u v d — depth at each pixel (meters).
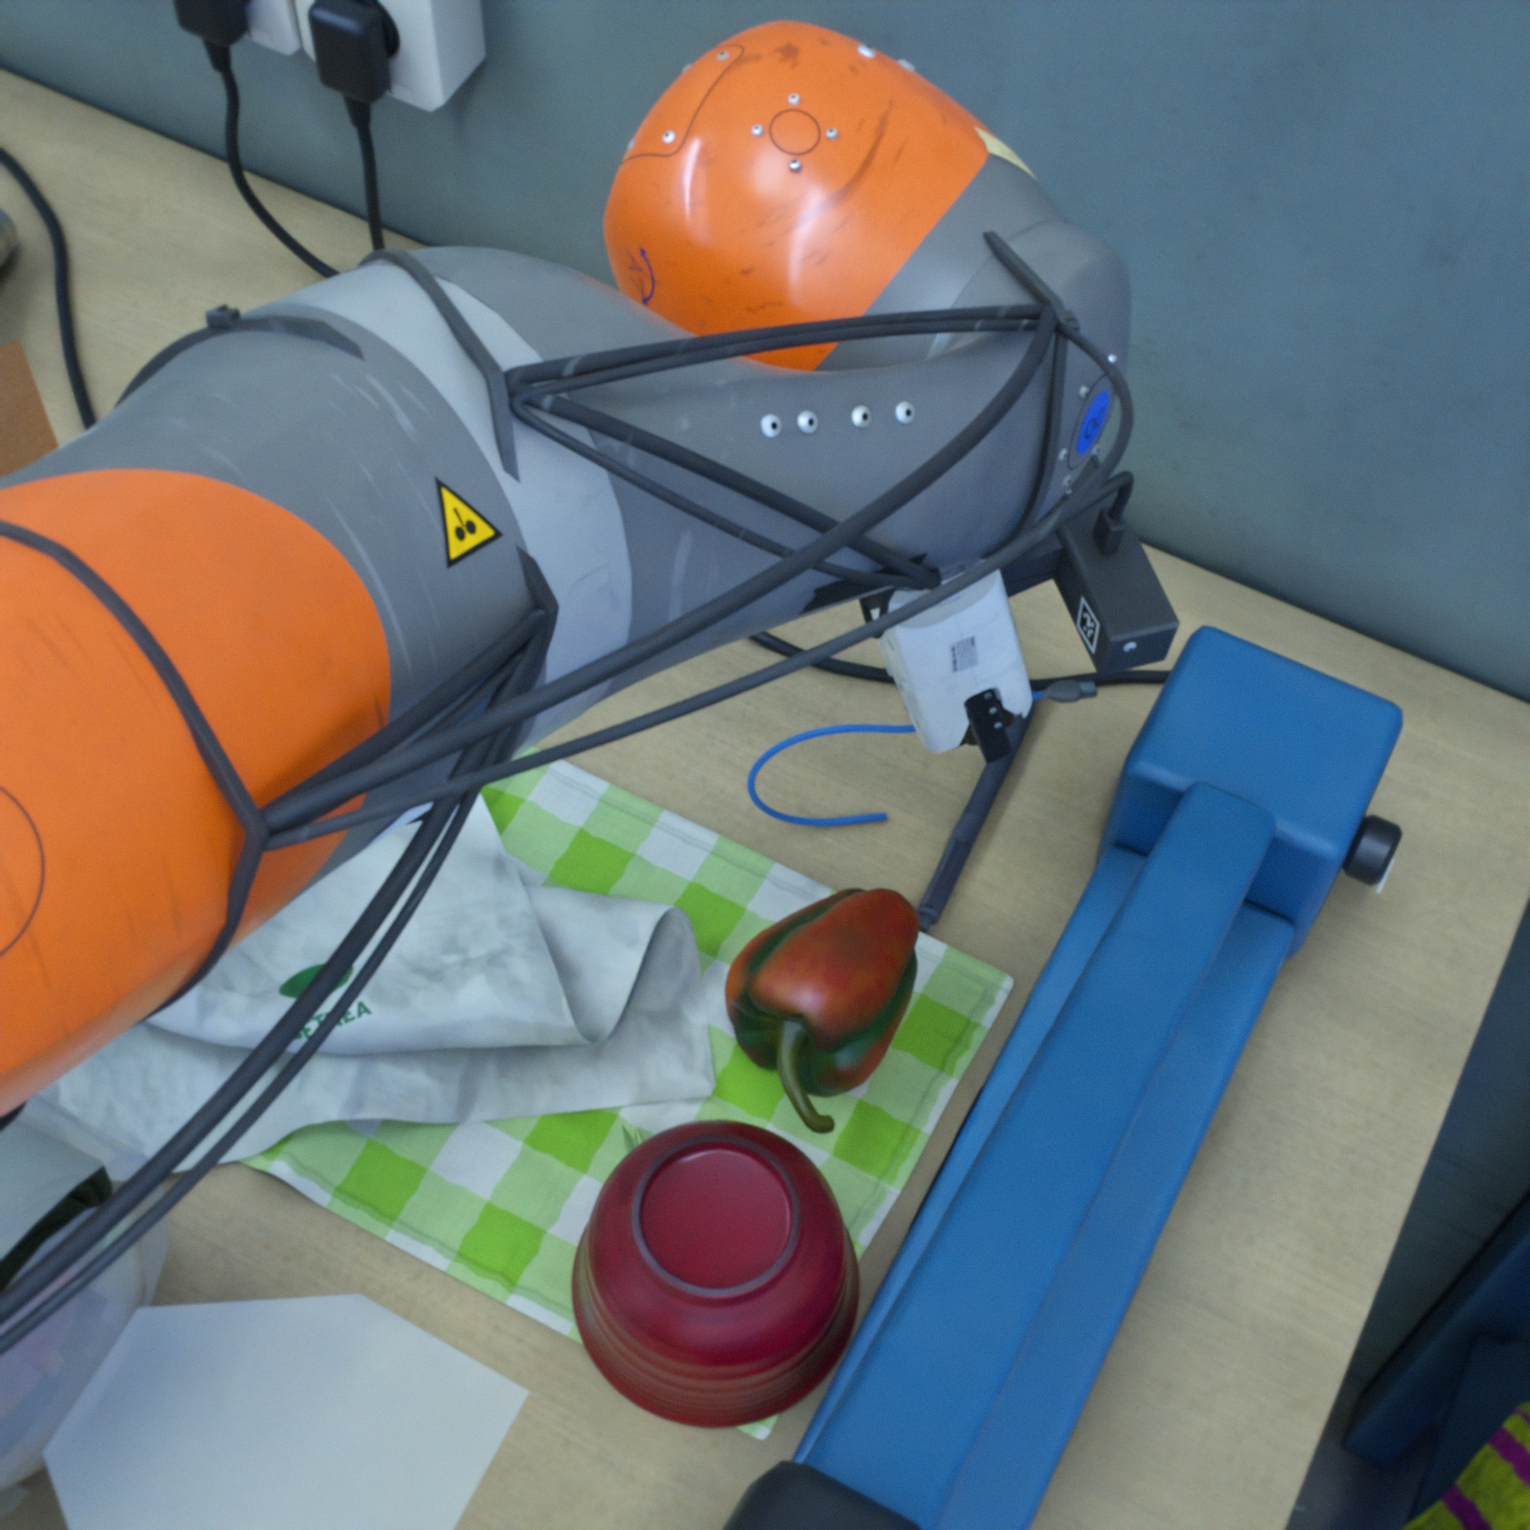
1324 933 1.016
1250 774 0.936
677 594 0.595
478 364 0.540
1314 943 1.013
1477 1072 1.370
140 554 0.442
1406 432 0.999
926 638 0.835
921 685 0.859
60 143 1.275
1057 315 0.635
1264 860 0.941
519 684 0.530
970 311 0.619
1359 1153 0.958
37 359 1.186
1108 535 0.855
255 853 0.439
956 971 1.000
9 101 1.293
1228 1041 0.930
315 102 1.197
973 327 0.614
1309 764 0.940
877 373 0.614
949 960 1.003
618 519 0.566
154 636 0.431
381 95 1.076
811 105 0.659
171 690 0.430
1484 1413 1.483
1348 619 1.112
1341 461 1.032
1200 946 0.829
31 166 1.264
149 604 0.436
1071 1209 0.705
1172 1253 0.932
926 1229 0.883
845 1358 0.858
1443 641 1.091
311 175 1.249
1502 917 1.022
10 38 1.289
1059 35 0.924
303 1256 0.923
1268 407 1.028
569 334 0.568
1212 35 0.888
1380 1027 0.991
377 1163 0.945
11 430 1.023
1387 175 0.898
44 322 1.201
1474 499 1.009
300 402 0.514
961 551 0.672
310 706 0.467
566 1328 0.909
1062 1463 0.884
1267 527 1.090
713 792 1.049
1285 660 0.970
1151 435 1.080
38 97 1.295
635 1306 0.850
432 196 1.210
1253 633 1.106
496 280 0.572
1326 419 1.016
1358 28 0.853
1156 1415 0.895
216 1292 0.914
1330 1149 0.959
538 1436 0.886
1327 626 1.109
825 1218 0.869
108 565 0.435
